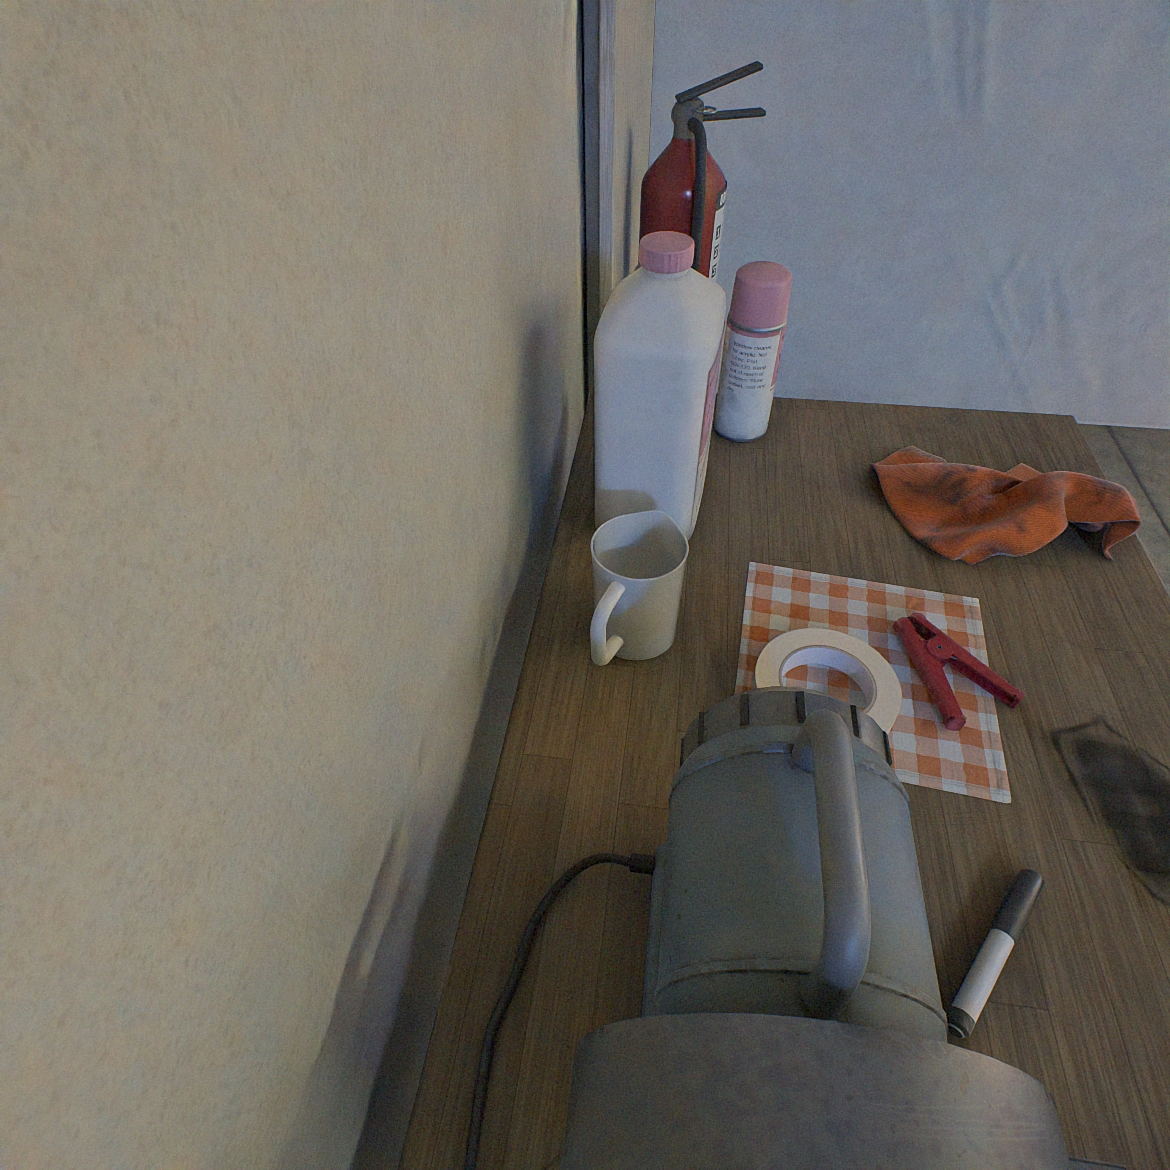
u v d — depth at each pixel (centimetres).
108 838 22.6
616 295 68.6
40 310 18.6
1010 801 60.0
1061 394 246.7
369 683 42.0
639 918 54.3
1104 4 177.2
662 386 67.0
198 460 25.3
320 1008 39.7
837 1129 26.5
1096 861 56.6
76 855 21.4
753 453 92.3
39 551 19.2
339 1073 43.2
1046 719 65.3
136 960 24.5
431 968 61.2
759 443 93.7
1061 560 78.6
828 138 204.4
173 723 25.2
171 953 26.4
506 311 65.7
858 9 184.1
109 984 23.3
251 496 28.7
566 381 103.3
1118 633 71.7
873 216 216.6
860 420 96.7
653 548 71.0
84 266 19.9
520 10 61.3
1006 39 184.2
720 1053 29.1
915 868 40.0
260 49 27.0
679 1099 28.8
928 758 62.7
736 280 82.0
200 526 25.7
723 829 39.8
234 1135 31.8
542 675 69.5
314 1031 39.2
